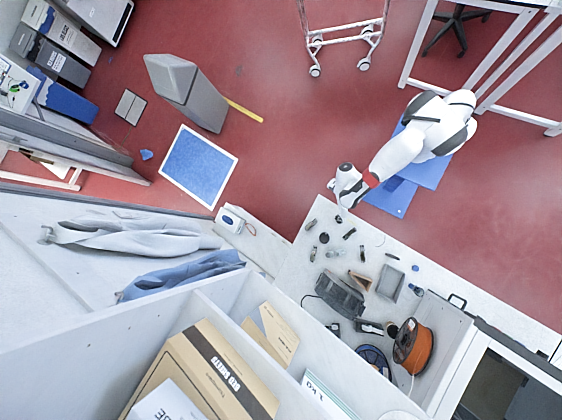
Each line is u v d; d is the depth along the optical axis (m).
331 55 2.559
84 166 2.341
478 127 2.113
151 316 0.485
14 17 3.039
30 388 0.337
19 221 0.991
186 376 0.425
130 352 0.483
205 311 0.561
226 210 2.146
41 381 0.345
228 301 0.855
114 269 1.040
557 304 1.862
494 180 2.038
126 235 1.133
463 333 0.847
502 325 1.199
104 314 0.386
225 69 2.918
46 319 0.718
